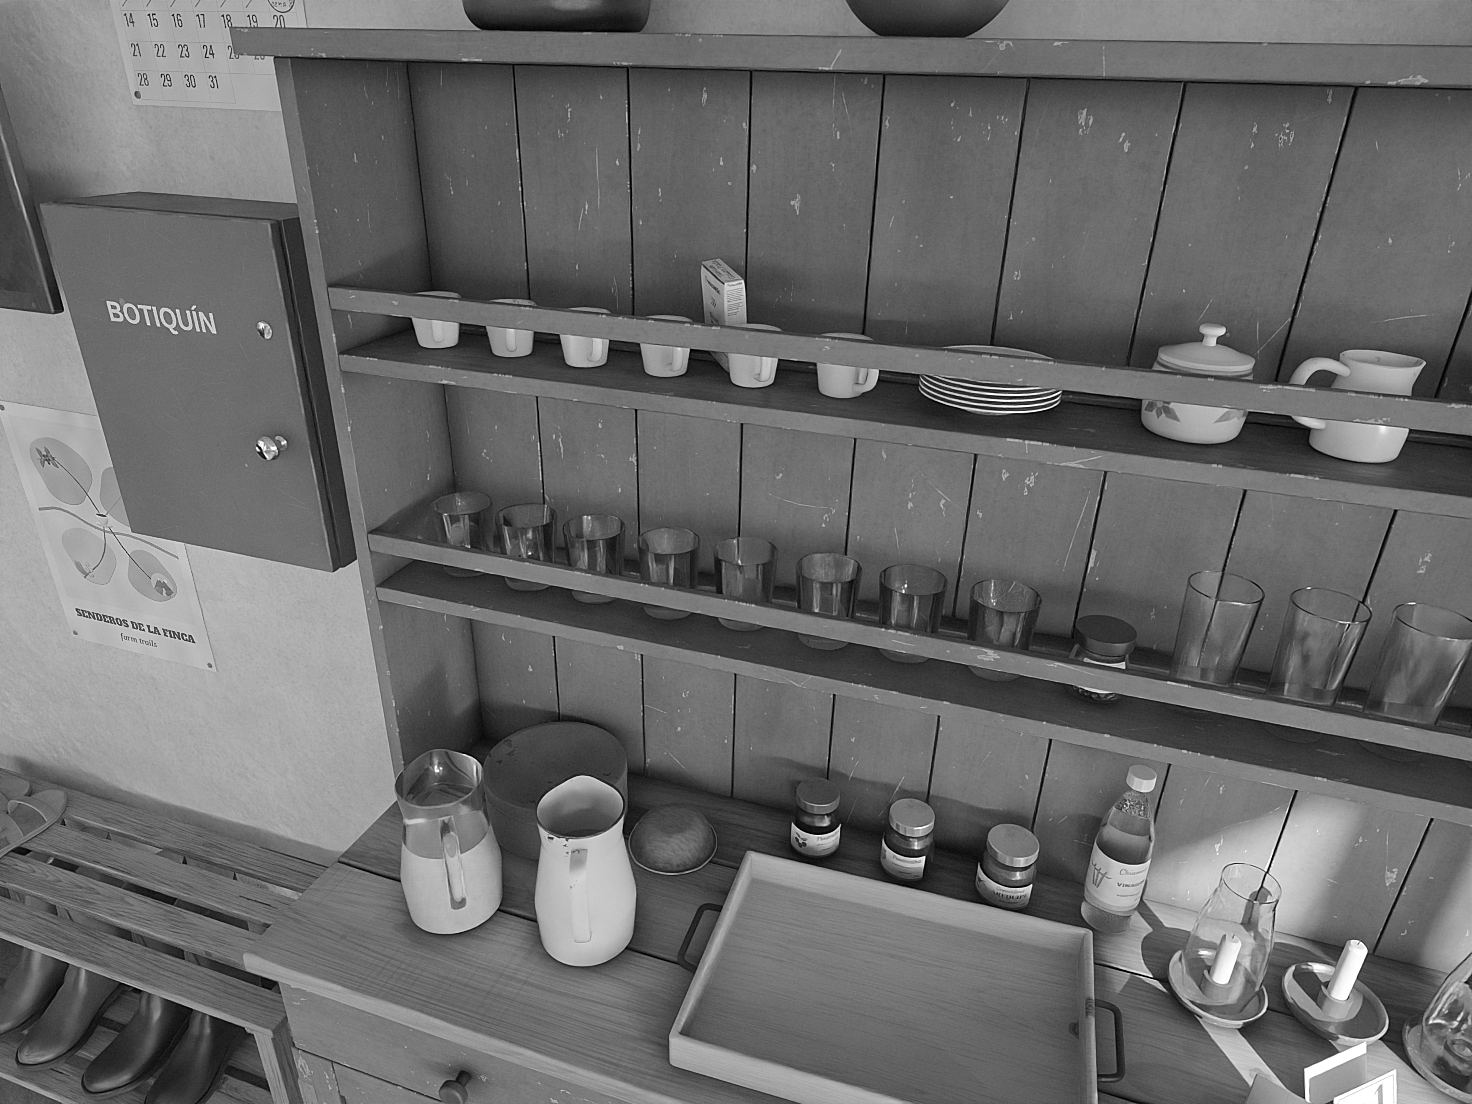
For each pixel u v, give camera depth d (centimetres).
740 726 139.1
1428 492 81.0
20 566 179.6
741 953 119.0
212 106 125.8
